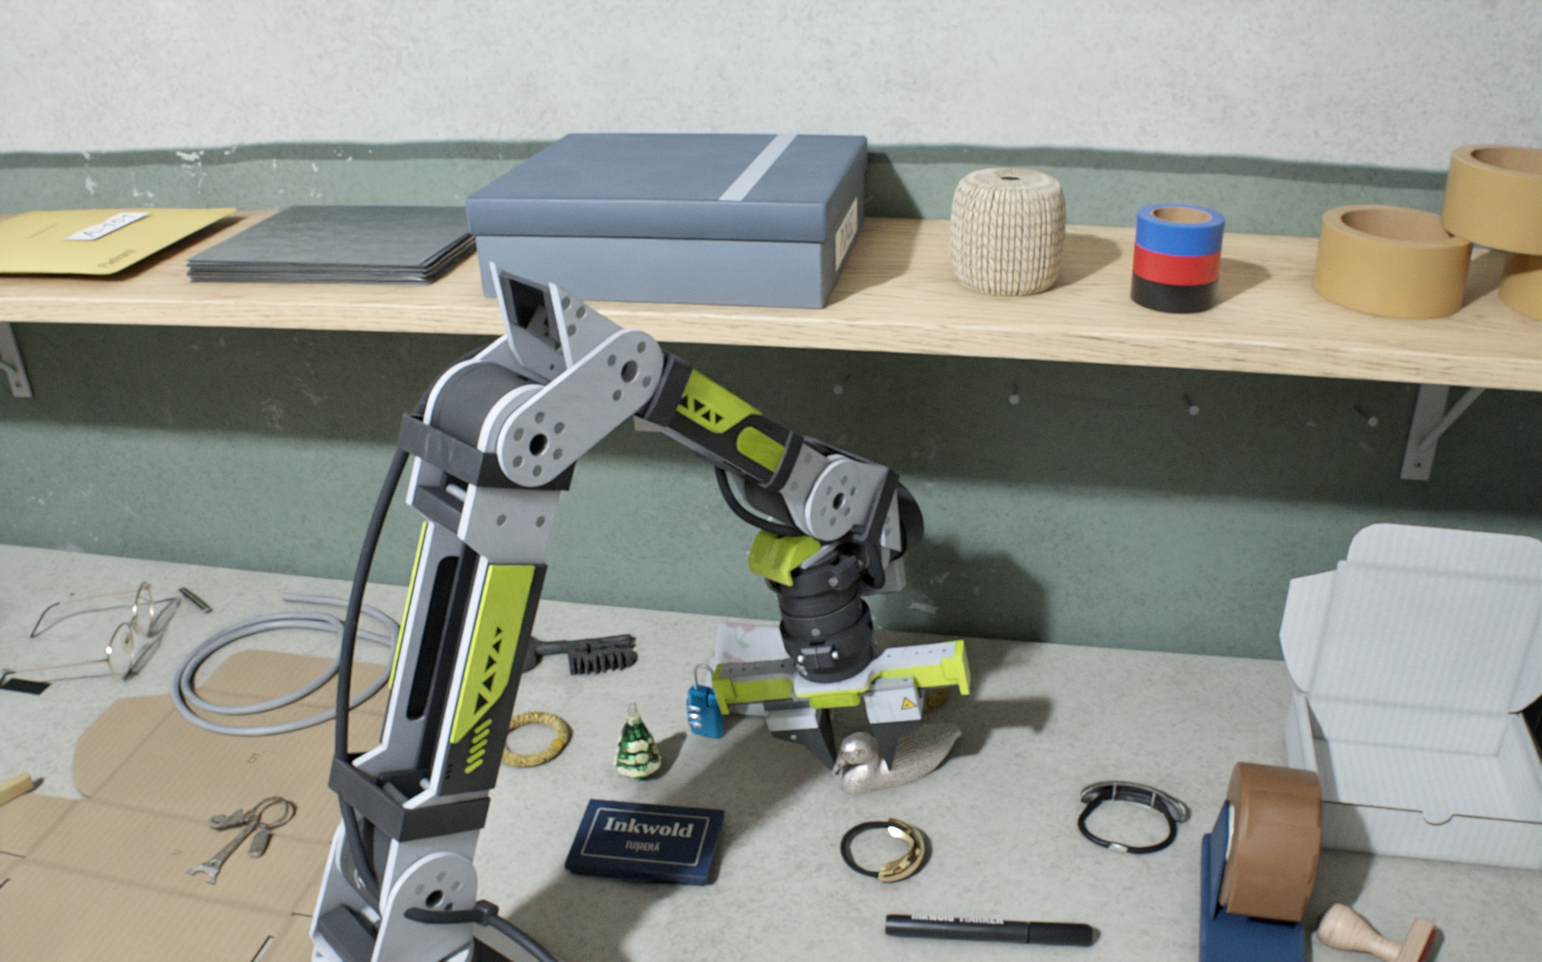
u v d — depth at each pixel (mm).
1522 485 971
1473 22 820
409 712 693
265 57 1018
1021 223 775
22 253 936
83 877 870
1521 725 903
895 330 769
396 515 1219
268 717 1041
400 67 1000
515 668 657
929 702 1027
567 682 1083
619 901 854
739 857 889
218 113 1052
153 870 877
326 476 1214
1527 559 854
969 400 1040
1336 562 1039
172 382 1199
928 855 884
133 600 1219
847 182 839
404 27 983
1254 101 880
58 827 917
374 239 919
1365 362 716
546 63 975
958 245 807
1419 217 800
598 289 816
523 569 638
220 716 1043
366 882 651
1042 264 792
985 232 784
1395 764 936
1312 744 901
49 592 1236
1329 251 780
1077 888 848
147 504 1282
